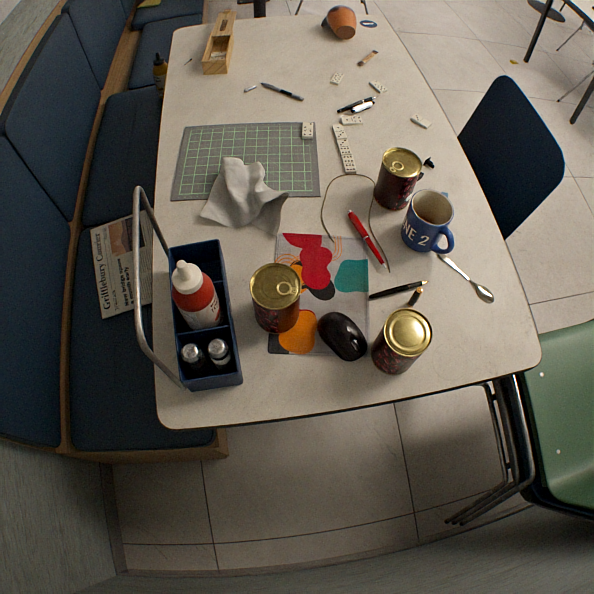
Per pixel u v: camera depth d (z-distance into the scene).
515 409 0.898
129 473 1.266
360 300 0.753
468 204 0.858
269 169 0.874
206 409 0.664
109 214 1.169
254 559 1.161
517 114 0.989
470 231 0.828
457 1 2.786
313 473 1.299
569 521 0.779
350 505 1.253
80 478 1.029
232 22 1.087
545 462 0.765
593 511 0.575
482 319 0.744
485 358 0.712
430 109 0.989
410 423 1.376
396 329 0.621
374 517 1.234
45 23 0.925
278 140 0.912
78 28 1.117
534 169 0.965
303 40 1.112
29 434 0.729
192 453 1.045
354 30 1.076
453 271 0.786
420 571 0.819
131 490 1.240
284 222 0.821
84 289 1.062
